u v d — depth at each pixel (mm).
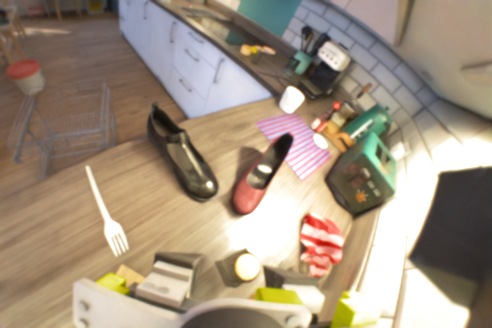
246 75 939
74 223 264
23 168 881
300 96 723
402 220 337
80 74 1541
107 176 338
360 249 378
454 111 426
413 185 395
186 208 373
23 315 150
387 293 218
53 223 244
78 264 233
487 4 72
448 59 233
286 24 1116
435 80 460
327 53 729
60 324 170
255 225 411
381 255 309
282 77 965
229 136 535
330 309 281
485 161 205
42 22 1810
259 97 947
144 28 1550
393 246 298
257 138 576
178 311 66
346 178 515
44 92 1247
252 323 50
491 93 170
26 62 1060
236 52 940
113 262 262
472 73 168
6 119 956
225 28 1170
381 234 367
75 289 57
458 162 281
